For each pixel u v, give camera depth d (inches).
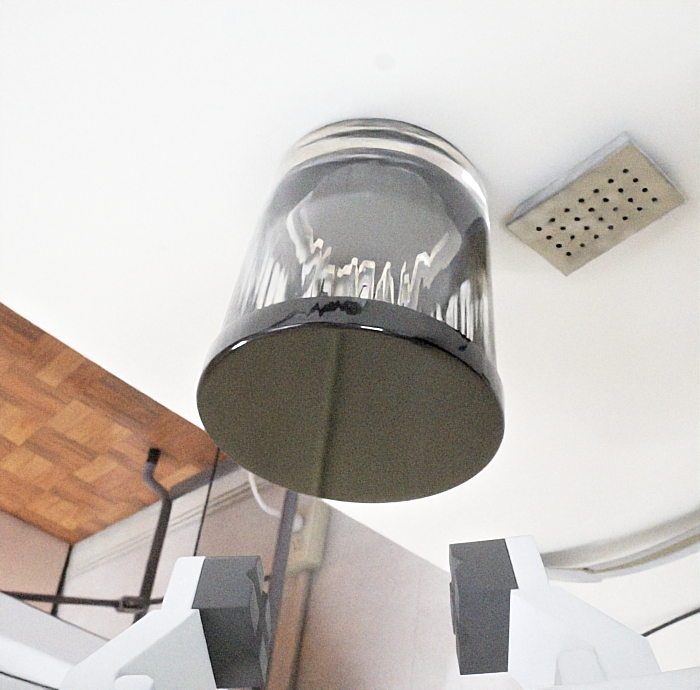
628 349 12.75
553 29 8.83
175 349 14.05
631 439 14.57
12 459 77.63
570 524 17.12
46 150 10.98
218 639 5.13
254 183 11.10
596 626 4.48
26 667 31.76
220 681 5.27
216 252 12.18
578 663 4.20
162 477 76.16
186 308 13.21
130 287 12.97
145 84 10.02
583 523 17.04
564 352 12.98
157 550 62.46
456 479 9.40
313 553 55.81
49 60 9.83
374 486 9.71
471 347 8.04
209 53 9.60
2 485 82.31
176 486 65.57
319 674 49.99
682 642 21.89
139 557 77.85
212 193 11.31
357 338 7.72
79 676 4.39
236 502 68.98
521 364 13.33
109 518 84.45
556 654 4.66
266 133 10.44
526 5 8.65
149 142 10.73
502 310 12.43
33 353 63.75
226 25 9.28
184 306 13.18
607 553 18.00
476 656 5.17
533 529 17.43
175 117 10.38
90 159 11.04
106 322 13.71
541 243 10.72
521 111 9.74
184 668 4.95
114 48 9.64
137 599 50.99
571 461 15.30
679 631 21.27
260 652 5.27
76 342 14.23
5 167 11.28
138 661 4.57
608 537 17.42
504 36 8.99
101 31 9.46
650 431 14.33
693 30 8.54
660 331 12.35
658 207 10.00
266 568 60.70
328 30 9.21
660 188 9.77
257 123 10.33
